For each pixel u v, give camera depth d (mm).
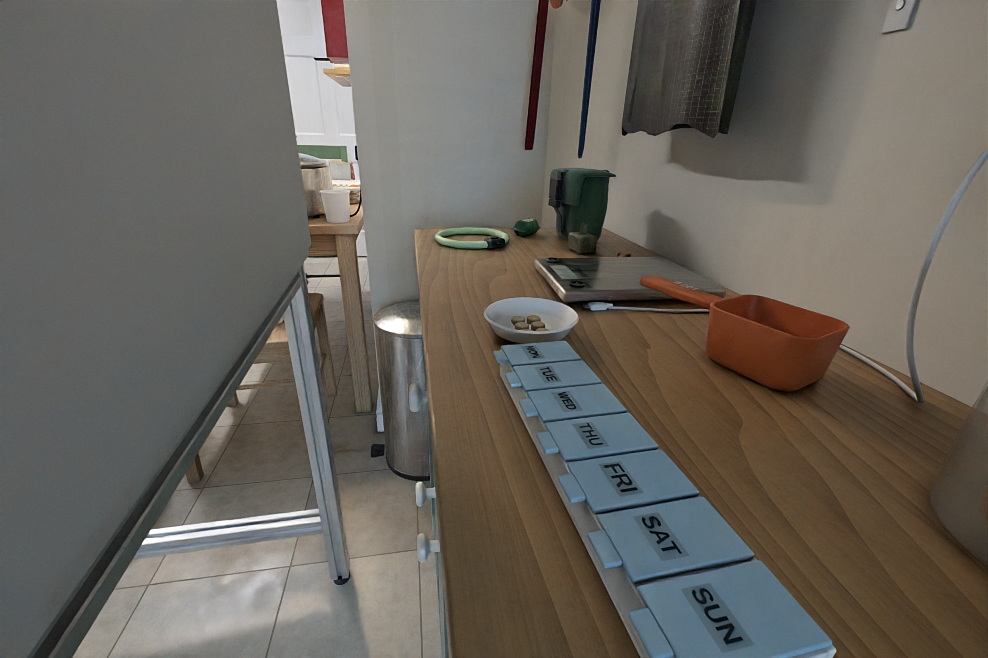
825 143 458
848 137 434
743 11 480
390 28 1172
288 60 3267
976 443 289
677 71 566
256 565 1142
